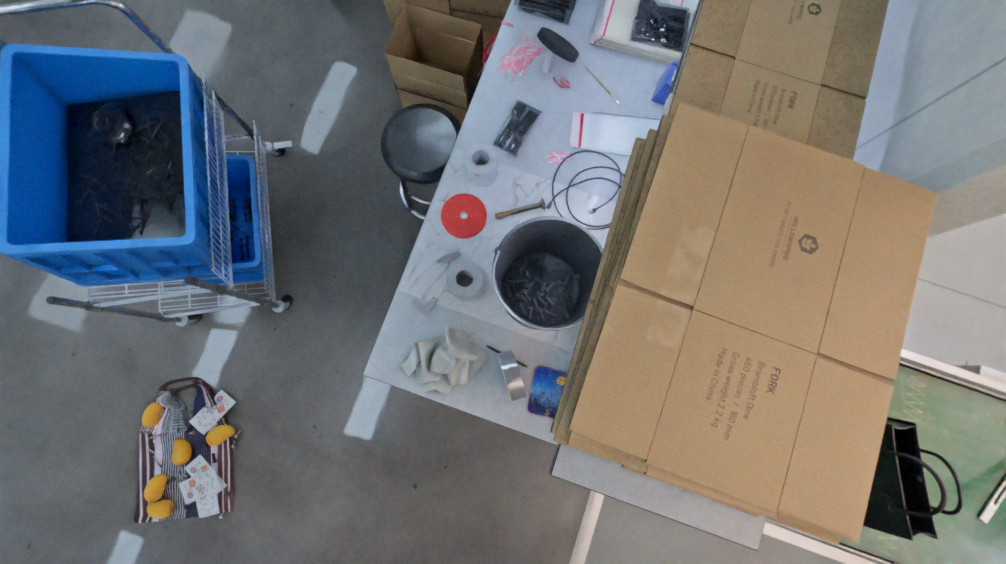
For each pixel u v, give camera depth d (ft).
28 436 6.782
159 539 6.577
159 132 5.077
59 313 7.086
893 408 4.262
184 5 7.998
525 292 4.603
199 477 6.573
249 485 6.716
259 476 6.738
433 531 6.650
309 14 8.006
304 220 7.391
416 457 6.815
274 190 7.466
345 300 7.187
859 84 2.812
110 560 6.522
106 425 6.824
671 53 5.065
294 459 6.785
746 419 2.098
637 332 2.157
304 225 7.377
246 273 6.778
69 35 7.869
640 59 5.220
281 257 7.285
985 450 4.212
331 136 7.636
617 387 2.113
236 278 6.725
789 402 2.113
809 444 2.084
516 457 6.837
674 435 2.081
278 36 7.926
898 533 3.630
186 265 5.131
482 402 4.566
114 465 6.733
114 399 6.887
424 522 6.668
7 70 4.337
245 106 7.702
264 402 6.913
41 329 7.042
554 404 4.565
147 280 5.390
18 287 7.143
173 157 5.031
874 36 2.869
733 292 2.194
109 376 6.942
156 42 4.885
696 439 2.080
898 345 2.164
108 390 6.907
